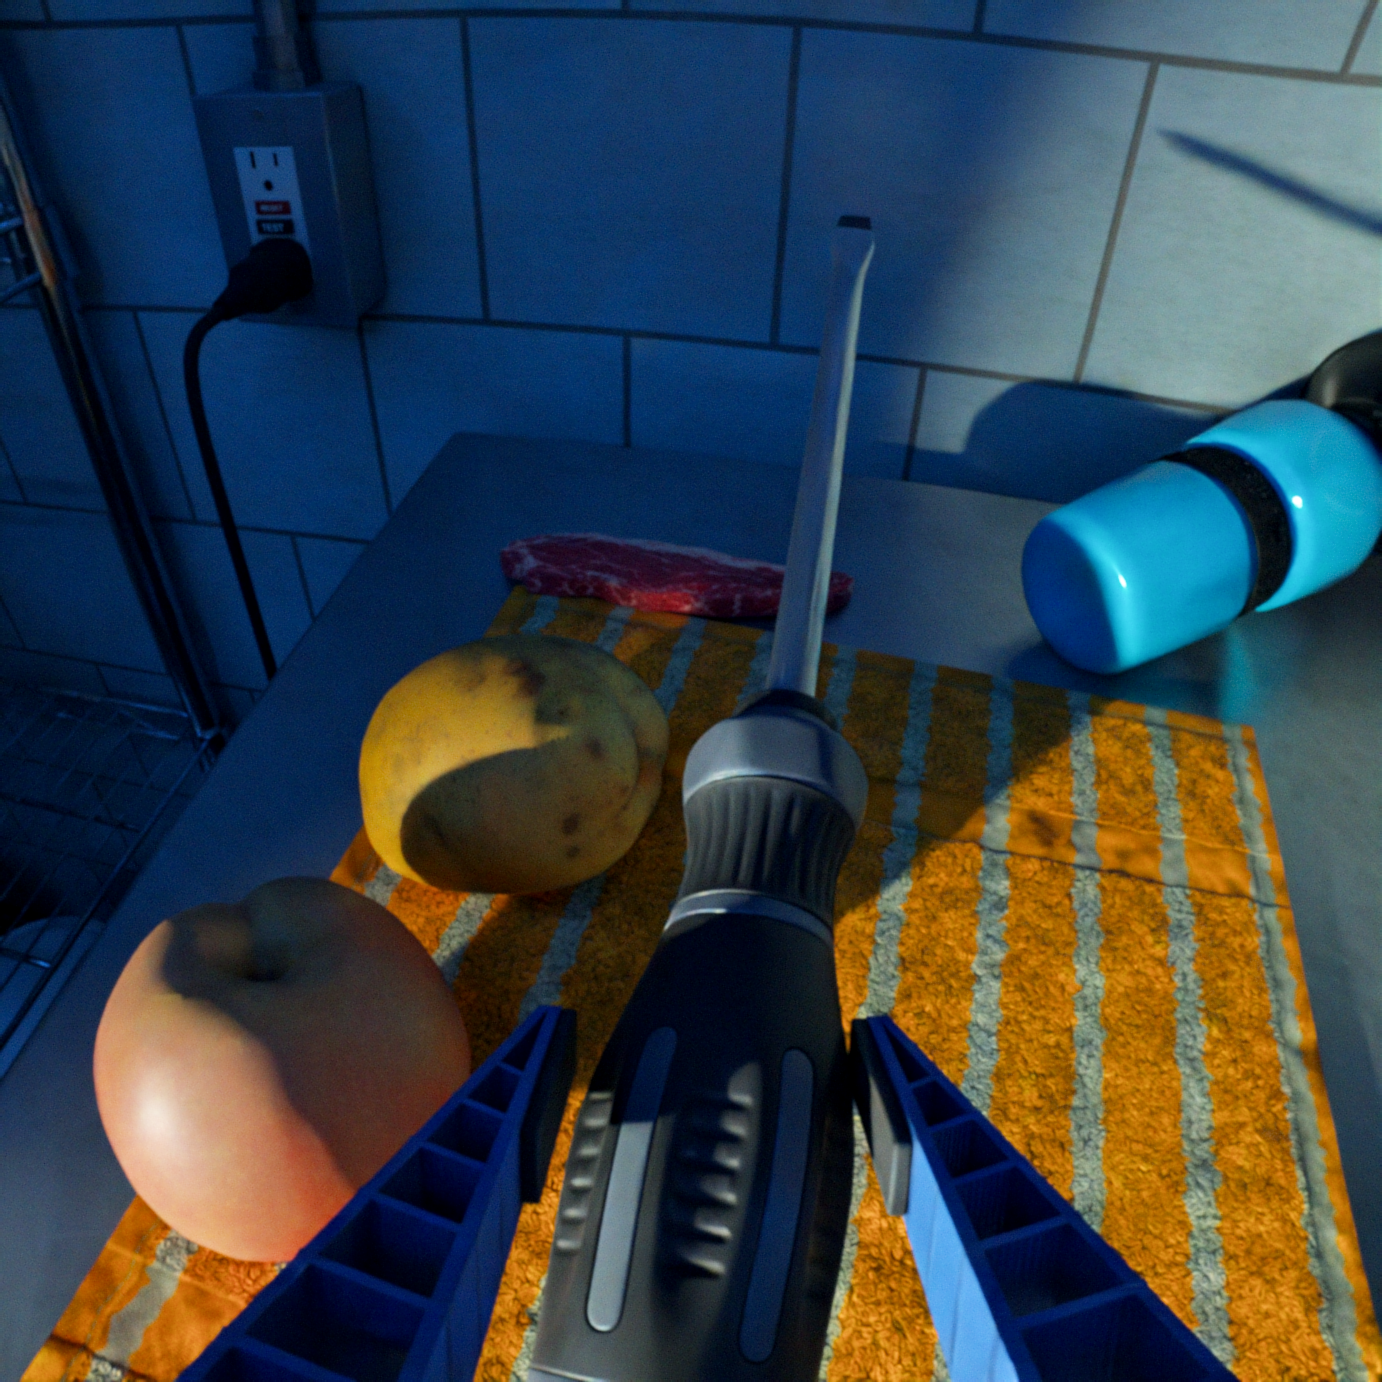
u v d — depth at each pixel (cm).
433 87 44.2
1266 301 42.6
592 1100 11.7
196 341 40.9
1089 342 46.0
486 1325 7.9
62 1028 25.3
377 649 37.6
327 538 64.2
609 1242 9.9
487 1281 7.9
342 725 34.5
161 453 62.2
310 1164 17.0
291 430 59.1
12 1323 19.8
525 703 24.8
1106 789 32.1
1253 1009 25.8
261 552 66.2
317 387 56.7
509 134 45.1
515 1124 9.4
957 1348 7.3
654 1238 9.7
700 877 13.3
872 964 27.2
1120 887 29.1
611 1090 11.5
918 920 28.3
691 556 40.5
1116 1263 7.1
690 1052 11.0
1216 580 33.5
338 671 36.7
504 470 47.6
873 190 43.6
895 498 46.2
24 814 97.9
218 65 45.0
